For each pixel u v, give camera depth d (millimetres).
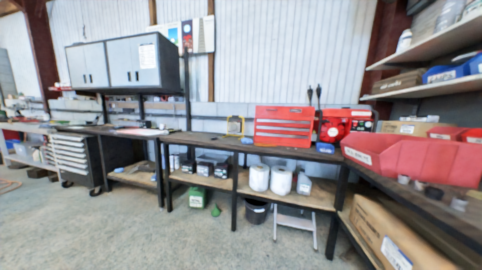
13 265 829
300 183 1031
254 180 1063
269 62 1534
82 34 2258
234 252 964
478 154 451
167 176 1247
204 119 1664
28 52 2814
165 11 1795
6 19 2852
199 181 1175
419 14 951
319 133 960
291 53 1456
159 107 1806
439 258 425
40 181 1777
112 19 2064
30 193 1523
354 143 791
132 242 1006
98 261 871
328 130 950
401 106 1030
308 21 1369
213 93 1751
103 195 1542
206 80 1784
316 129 1022
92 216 1234
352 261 937
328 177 1366
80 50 1565
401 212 635
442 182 487
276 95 1566
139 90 1575
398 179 484
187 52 1534
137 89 1509
